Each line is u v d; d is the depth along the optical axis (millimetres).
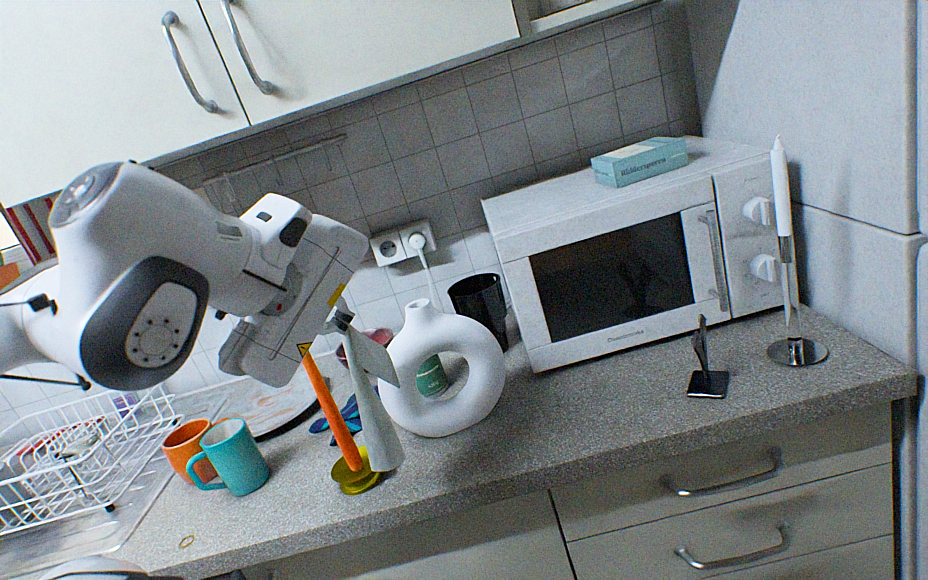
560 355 923
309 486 858
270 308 578
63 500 1021
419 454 848
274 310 573
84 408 1387
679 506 817
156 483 1008
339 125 1153
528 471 739
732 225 848
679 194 828
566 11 823
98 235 399
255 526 807
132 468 1052
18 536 996
